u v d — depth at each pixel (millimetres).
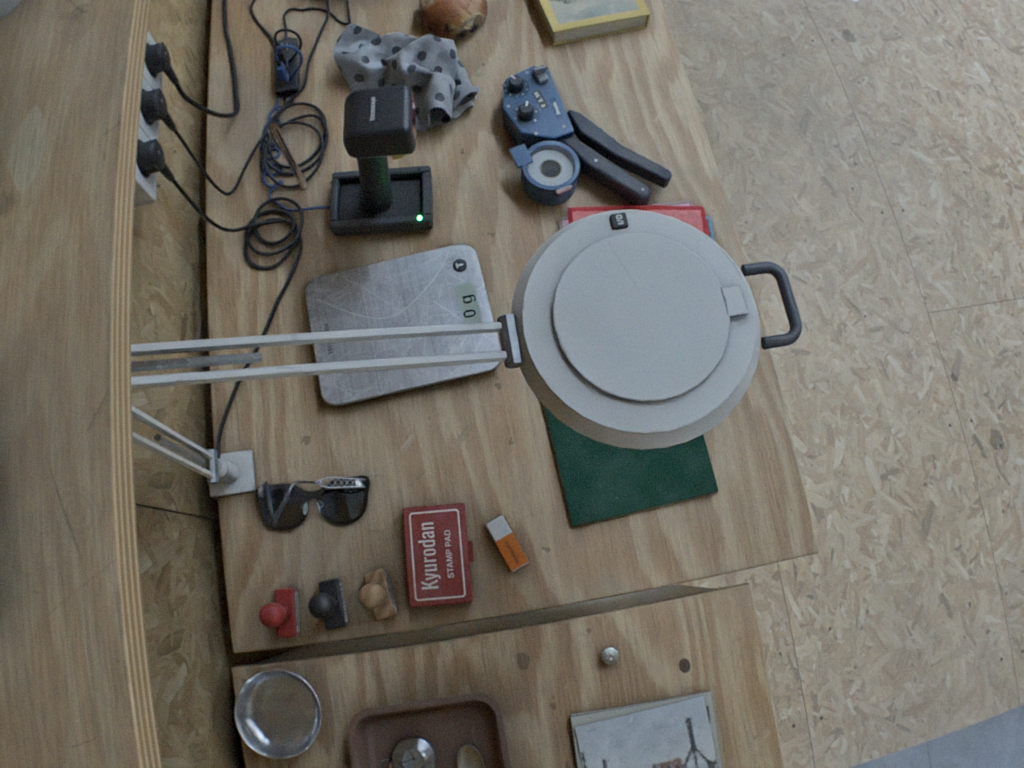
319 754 719
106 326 287
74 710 245
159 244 784
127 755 241
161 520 689
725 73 1879
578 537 785
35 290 291
